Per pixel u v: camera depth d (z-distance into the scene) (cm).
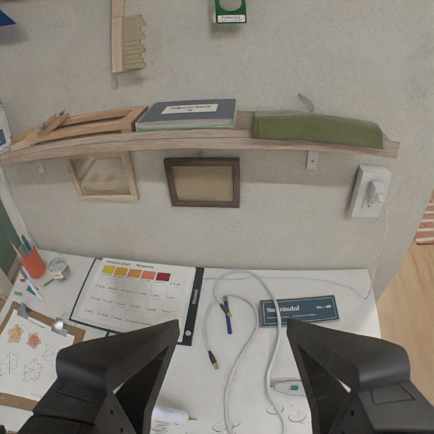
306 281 68.9
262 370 50.9
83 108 50.3
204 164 54.5
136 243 74.6
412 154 48.5
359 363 5.9
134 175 60.3
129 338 9.3
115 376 6.5
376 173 49.8
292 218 63.6
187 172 57.3
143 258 78.5
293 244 68.9
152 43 41.4
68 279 71.5
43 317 59.0
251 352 54.7
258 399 45.0
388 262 70.6
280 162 54.8
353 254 69.4
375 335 52.8
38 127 49.0
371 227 62.8
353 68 40.1
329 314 58.9
